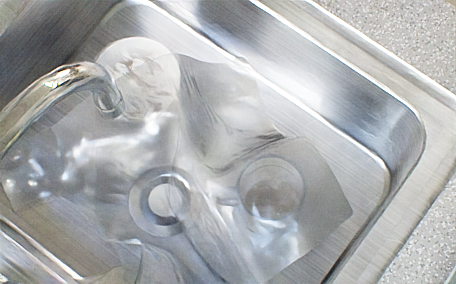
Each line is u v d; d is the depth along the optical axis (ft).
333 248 3.935
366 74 3.549
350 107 3.851
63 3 3.923
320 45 3.595
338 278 3.331
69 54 4.210
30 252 3.480
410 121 3.581
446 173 3.417
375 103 3.676
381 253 3.346
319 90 3.913
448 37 3.582
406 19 3.610
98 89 2.591
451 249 3.350
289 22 3.621
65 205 4.039
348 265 3.343
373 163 4.032
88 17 4.163
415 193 3.406
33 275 3.382
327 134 4.078
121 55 4.106
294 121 4.101
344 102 3.850
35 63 4.009
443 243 3.357
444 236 3.364
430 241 3.361
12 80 3.931
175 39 4.236
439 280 3.320
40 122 4.152
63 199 4.047
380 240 3.363
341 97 3.831
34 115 2.335
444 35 3.585
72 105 4.168
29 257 3.402
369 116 3.803
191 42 4.228
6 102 3.990
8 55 3.797
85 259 3.968
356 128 3.975
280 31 3.711
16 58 3.861
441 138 3.461
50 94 2.364
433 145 3.454
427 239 3.364
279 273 3.915
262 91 4.147
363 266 3.339
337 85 3.767
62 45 4.113
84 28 4.189
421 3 3.627
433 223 3.380
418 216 3.376
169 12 4.263
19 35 3.782
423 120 3.484
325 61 3.667
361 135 3.999
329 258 3.924
